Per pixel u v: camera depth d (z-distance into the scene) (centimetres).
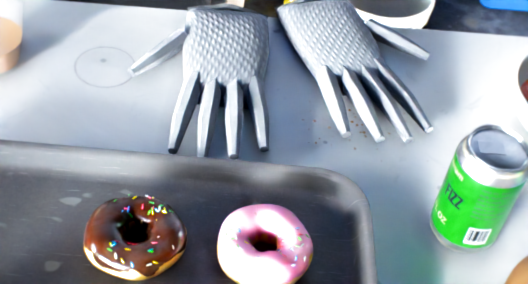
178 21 101.6
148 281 76.4
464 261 82.3
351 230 82.5
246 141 89.7
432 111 96.0
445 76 100.2
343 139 91.5
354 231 82.1
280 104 94.0
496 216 77.8
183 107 88.7
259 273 74.6
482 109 97.1
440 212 80.8
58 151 83.2
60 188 82.3
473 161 75.0
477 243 80.5
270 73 97.2
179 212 82.0
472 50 104.0
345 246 81.4
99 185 83.1
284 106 93.9
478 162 74.7
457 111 96.4
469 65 102.1
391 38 100.8
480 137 76.7
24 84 91.7
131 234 79.6
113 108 90.8
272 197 84.5
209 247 79.6
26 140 86.4
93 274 76.3
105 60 95.6
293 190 85.2
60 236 78.6
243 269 74.9
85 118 89.4
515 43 105.9
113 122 89.4
